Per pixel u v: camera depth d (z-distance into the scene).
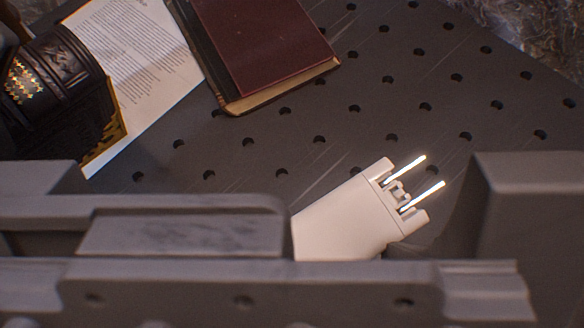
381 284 0.055
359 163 0.456
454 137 0.461
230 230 0.065
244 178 0.458
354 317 0.059
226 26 0.513
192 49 0.506
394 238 0.166
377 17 0.541
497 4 0.487
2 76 0.197
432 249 0.105
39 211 0.070
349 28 0.536
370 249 0.166
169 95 0.512
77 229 0.070
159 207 0.069
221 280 0.057
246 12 0.521
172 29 0.557
